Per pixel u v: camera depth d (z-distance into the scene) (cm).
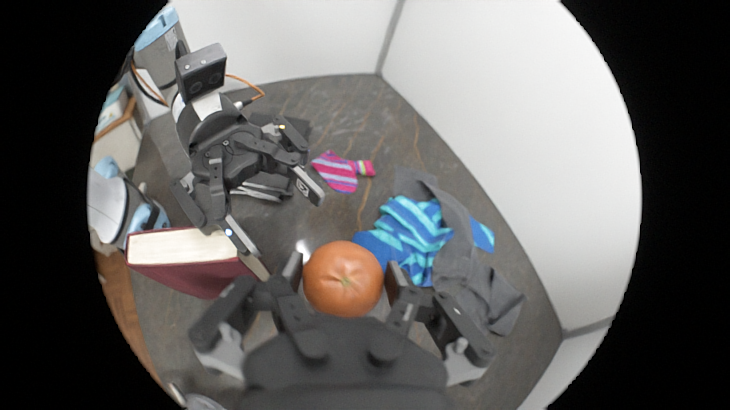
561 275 42.3
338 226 44.7
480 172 61.7
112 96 32.7
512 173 51.9
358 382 5.9
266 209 42.8
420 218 44.7
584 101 27.0
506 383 30.9
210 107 15.6
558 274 43.2
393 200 47.7
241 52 51.8
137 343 55.1
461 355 7.9
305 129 52.5
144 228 17.8
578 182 34.7
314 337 7.0
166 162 41.3
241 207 41.5
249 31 47.2
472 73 51.6
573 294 38.2
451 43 52.5
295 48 61.0
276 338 7.4
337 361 6.8
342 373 6.3
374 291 14.5
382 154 59.0
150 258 13.5
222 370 5.9
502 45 39.6
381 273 15.8
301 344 6.5
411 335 35.7
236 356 6.3
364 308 14.1
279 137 21.3
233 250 16.9
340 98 69.5
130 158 53.5
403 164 58.9
